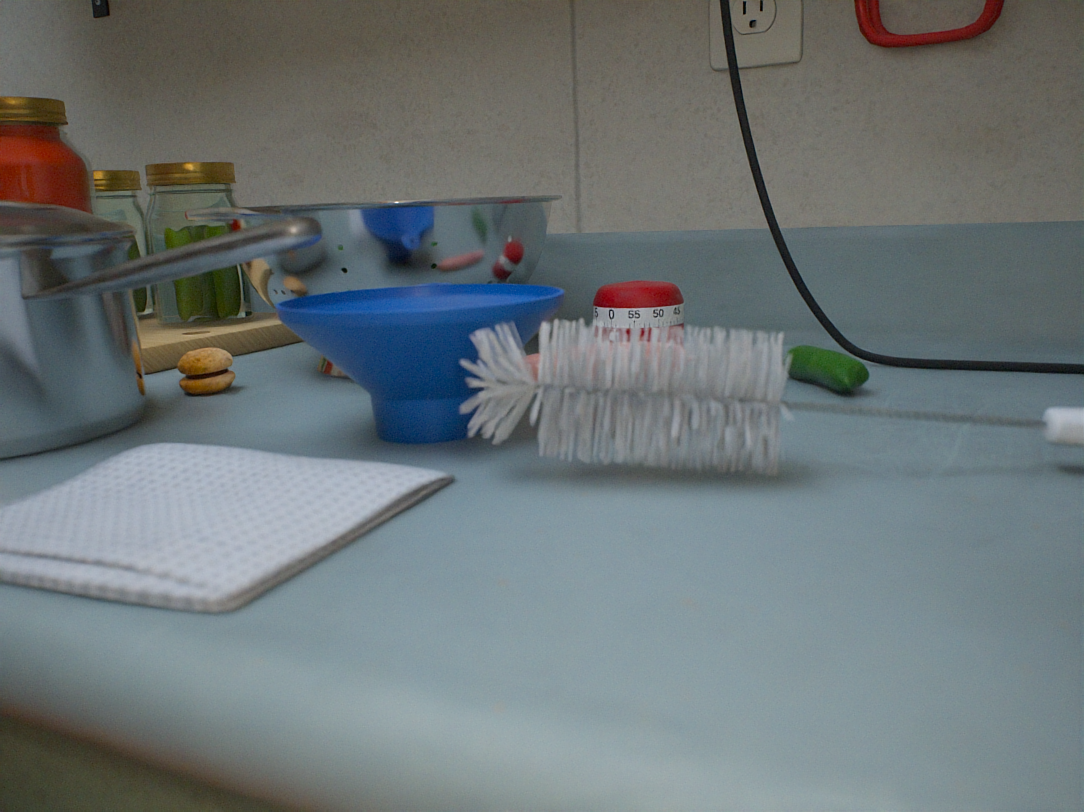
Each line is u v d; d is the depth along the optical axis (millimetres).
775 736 203
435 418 466
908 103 688
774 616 262
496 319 427
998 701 214
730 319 759
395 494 365
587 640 252
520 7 813
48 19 1081
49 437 481
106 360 507
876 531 324
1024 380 564
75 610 283
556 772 200
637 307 648
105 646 266
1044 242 648
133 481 388
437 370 445
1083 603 262
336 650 251
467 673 236
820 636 249
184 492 375
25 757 358
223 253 399
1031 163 659
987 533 318
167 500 367
